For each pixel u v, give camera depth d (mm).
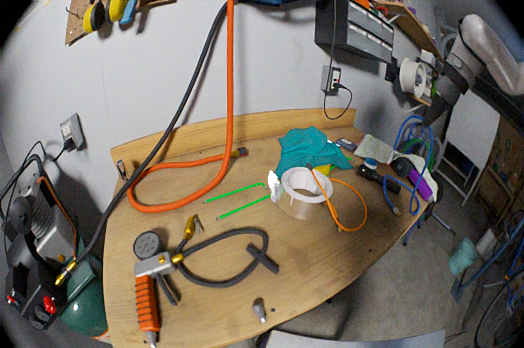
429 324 616
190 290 237
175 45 347
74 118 270
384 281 1036
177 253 276
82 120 309
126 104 379
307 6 387
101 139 386
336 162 513
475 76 80
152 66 354
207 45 358
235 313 217
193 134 513
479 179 1778
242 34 406
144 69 347
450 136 1569
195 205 376
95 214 498
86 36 147
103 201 496
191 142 525
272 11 376
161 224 330
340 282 254
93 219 501
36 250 136
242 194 408
